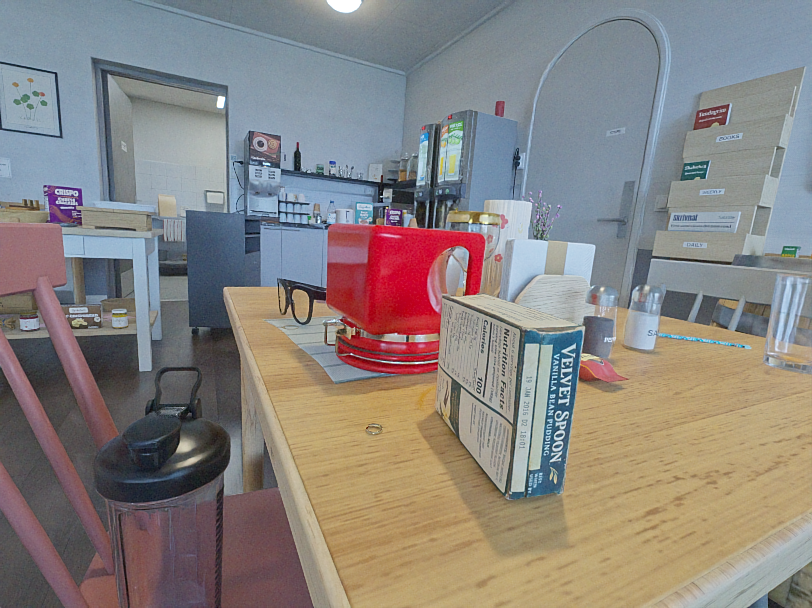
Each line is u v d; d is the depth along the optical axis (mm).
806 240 1620
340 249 379
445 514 187
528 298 544
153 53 3592
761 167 1686
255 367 362
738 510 205
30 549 362
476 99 3512
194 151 6168
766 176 1636
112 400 1883
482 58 3426
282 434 250
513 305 240
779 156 1679
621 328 655
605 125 2393
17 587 927
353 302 355
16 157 3326
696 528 189
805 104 1613
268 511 584
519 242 540
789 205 1664
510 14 3109
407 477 213
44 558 368
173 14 3601
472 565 159
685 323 745
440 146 3143
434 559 160
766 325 853
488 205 727
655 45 2122
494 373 209
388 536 171
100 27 3400
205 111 6129
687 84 1999
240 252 2962
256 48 3940
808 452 273
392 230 324
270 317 555
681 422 307
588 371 374
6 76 3200
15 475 1311
